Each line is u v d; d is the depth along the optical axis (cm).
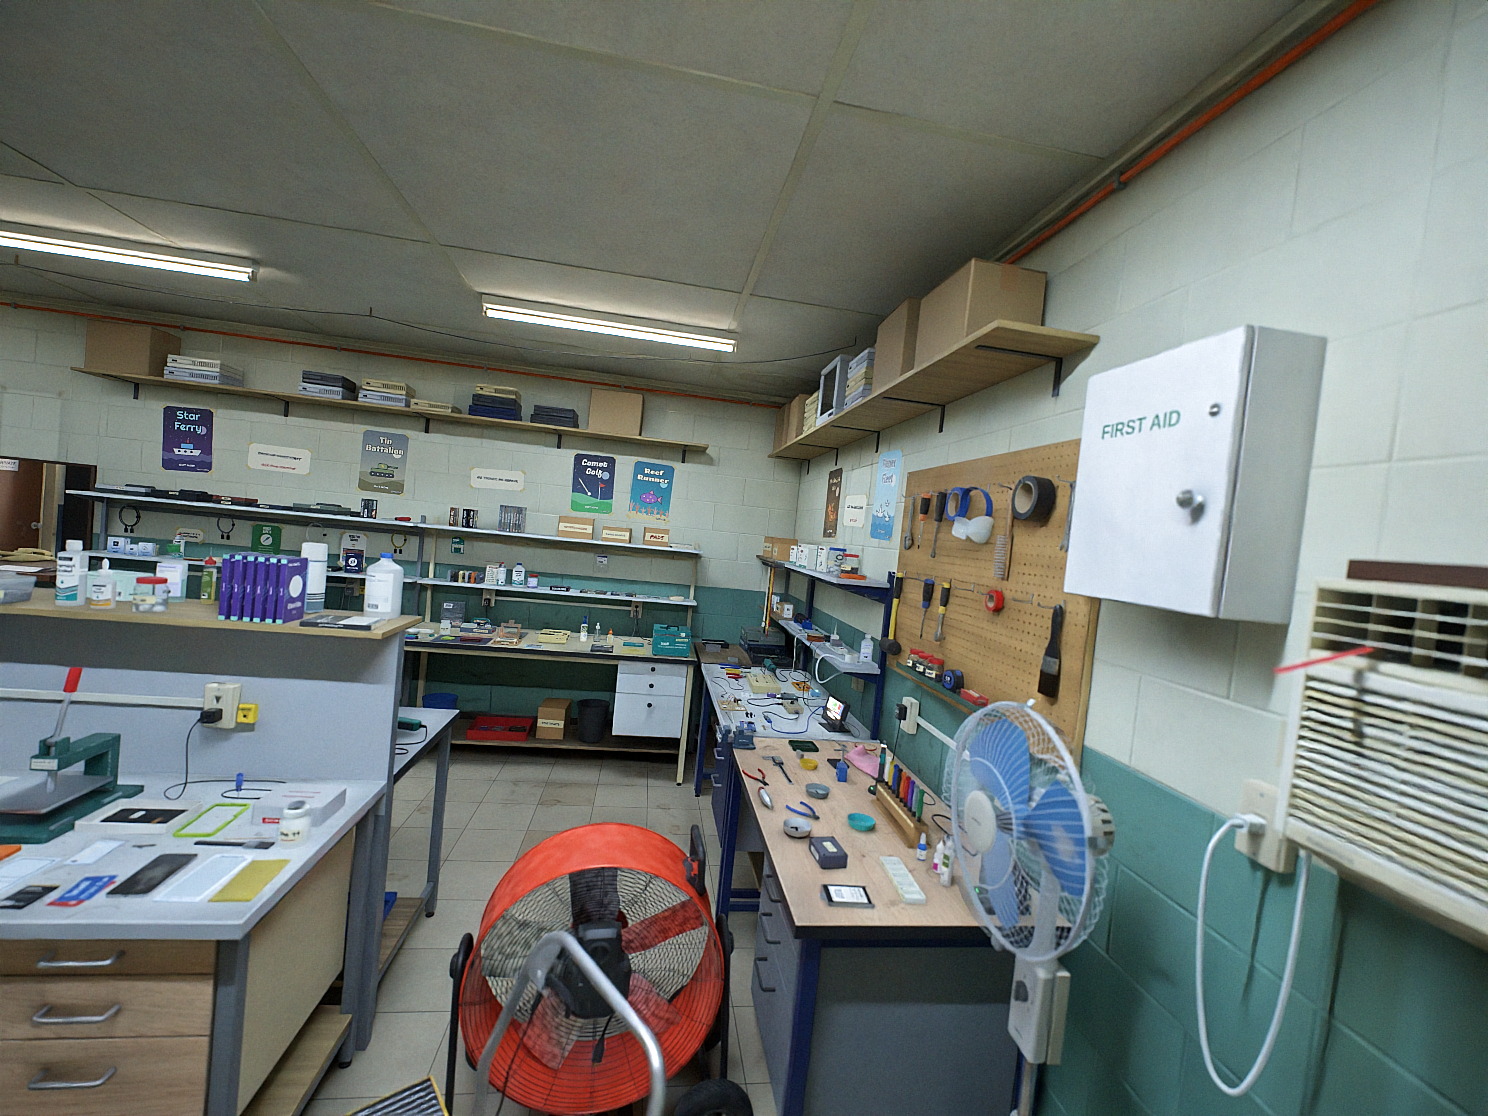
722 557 452.6
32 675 165.9
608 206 201.5
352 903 175.2
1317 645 88.2
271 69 151.6
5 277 348.9
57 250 271.6
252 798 162.1
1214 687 114.0
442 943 231.4
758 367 377.5
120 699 168.2
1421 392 87.1
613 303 291.4
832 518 365.5
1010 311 172.2
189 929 115.0
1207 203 125.6
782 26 123.5
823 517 385.4
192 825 147.2
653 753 444.4
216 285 324.8
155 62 153.4
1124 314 146.0
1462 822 68.7
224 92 162.5
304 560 171.7
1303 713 86.0
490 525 427.7
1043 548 162.4
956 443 222.2
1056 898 116.1
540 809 343.5
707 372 402.0
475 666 430.6
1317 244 103.3
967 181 168.4
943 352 176.5
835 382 288.5
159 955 117.1
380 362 412.4
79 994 115.4
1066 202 167.1
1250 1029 101.9
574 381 429.7
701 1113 157.0
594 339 353.4
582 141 168.0
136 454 393.9
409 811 326.7
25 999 114.1
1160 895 121.2
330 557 413.6
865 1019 142.0
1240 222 117.8
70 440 388.1
